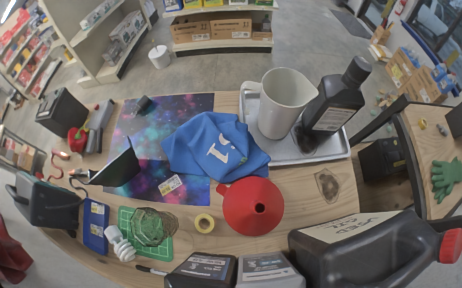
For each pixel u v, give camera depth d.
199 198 0.363
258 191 0.312
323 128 0.408
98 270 0.162
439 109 0.431
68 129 0.350
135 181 0.367
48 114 0.262
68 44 0.929
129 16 1.722
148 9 2.053
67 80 1.749
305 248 0.213
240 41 1.740
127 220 0.312
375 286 0.078
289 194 0.376
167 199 0.355
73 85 1.676
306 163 0.414
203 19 1.693
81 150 0.362
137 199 0.346
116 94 1.567
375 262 0.129
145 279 0.212
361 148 0.774
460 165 0.267
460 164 0.269
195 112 0.474
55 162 0.349
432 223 0.205
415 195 0.304
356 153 0.761
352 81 0.267
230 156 0.367
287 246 0.314
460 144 0.344
